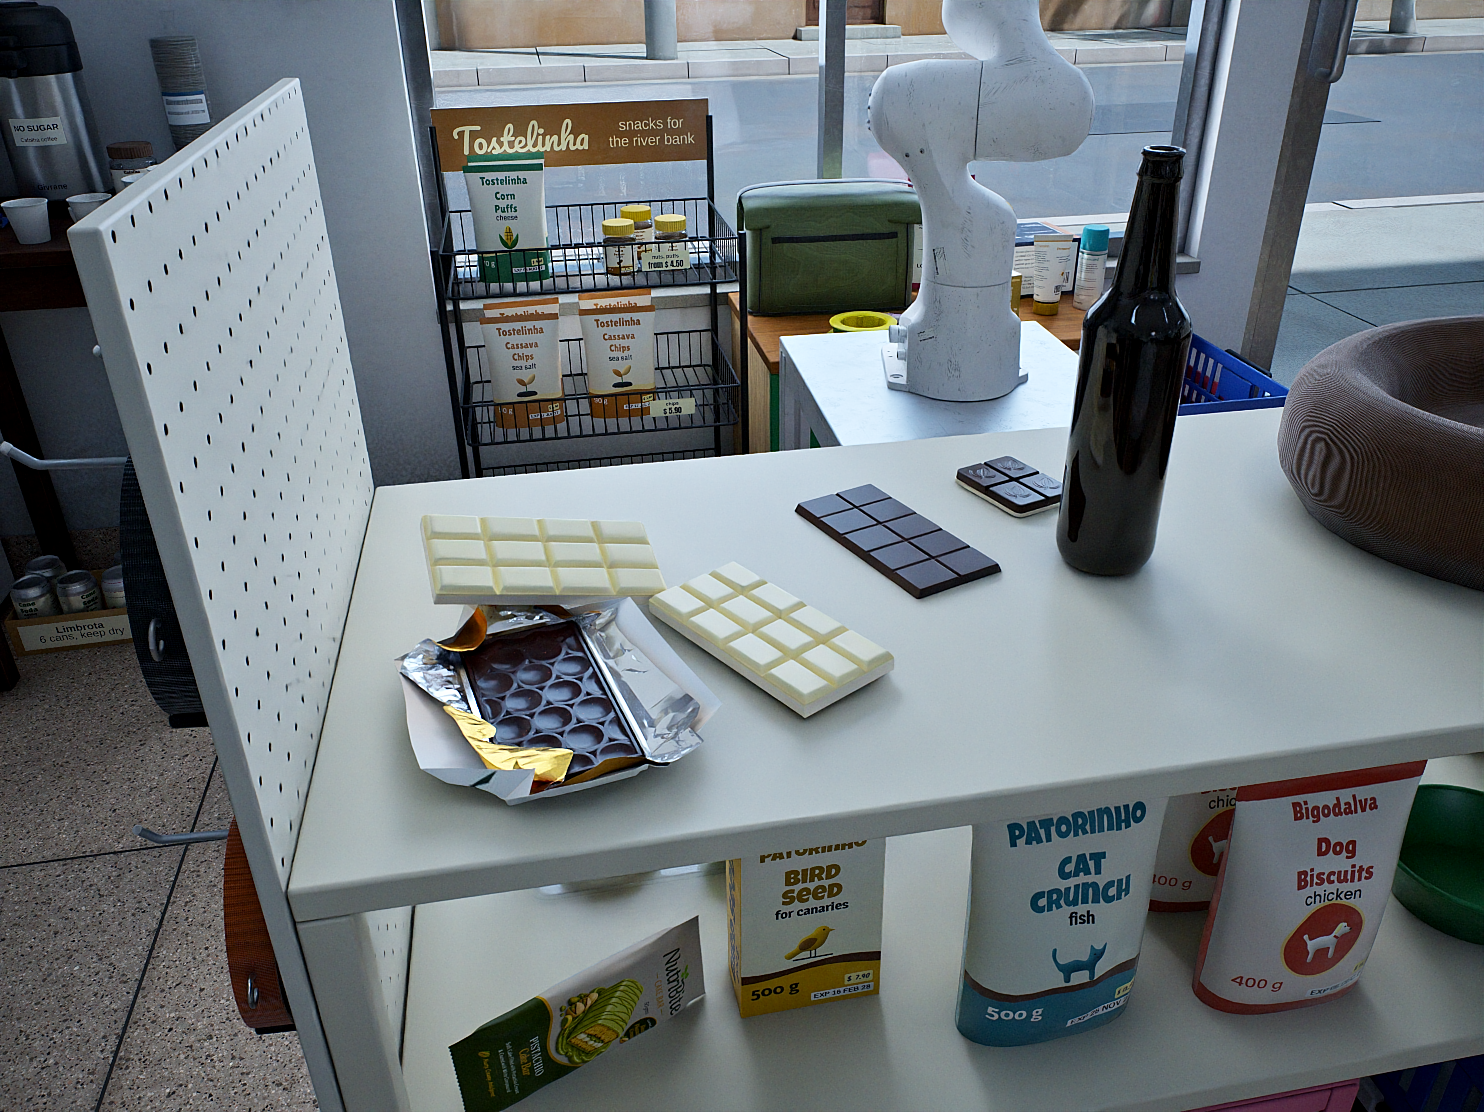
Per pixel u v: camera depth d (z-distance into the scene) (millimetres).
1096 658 729
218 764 1811
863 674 692
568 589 752
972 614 777
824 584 815
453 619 780
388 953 822
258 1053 1344
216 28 1956
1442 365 965
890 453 1014
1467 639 742
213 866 1614
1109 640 747
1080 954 772
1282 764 648
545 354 2017
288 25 1974
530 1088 773
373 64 2025
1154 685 702
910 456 1007
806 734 665
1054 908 755
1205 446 1018
